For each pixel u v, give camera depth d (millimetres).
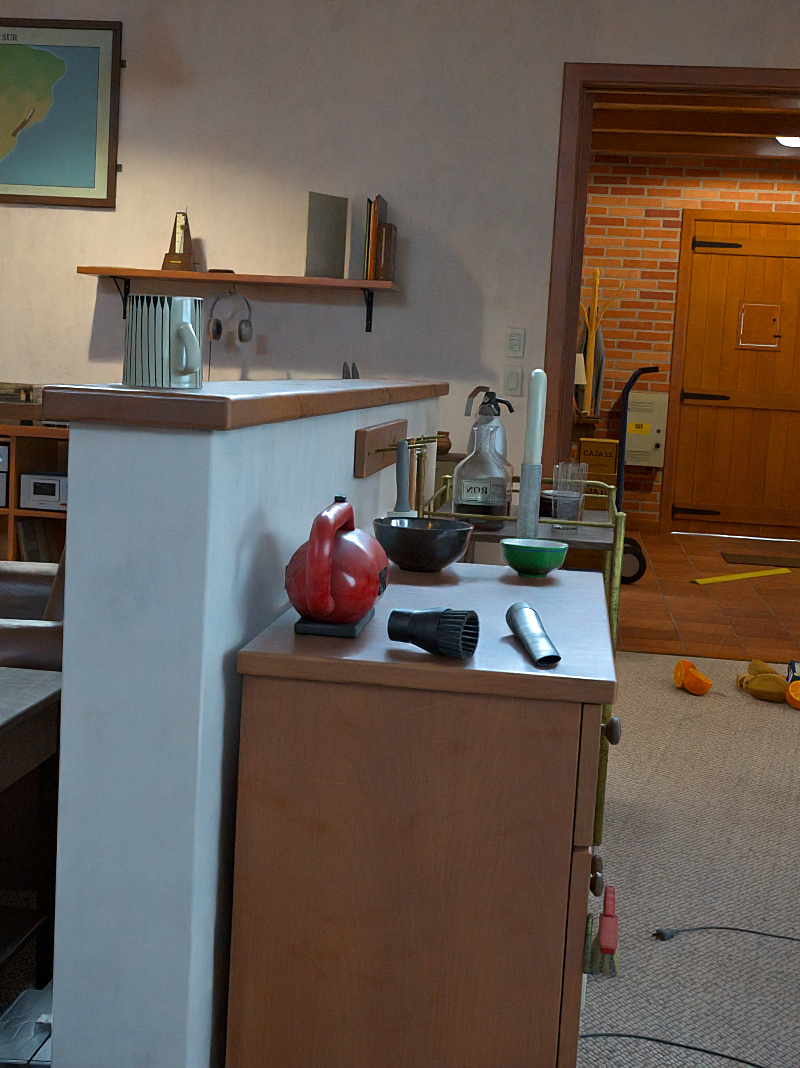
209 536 1410
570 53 5414
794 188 9707
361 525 2451
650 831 3415
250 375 5703
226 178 5633
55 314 5780
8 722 1995
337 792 1507
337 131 5558
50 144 5699
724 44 5339
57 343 5792
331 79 5539
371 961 1522
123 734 1441
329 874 1518
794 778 3946
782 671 5414
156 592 1421
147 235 5697
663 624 6307
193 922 1455
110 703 1439
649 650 5680
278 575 1764
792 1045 2347
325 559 1509
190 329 1522
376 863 1510
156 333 1516
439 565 2113
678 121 8523
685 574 7969
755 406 9891
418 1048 1525
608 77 5390
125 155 5675
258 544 1636
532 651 1515
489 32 5444
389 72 5508
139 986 1467
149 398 1378
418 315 5592
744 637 6100
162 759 1438
